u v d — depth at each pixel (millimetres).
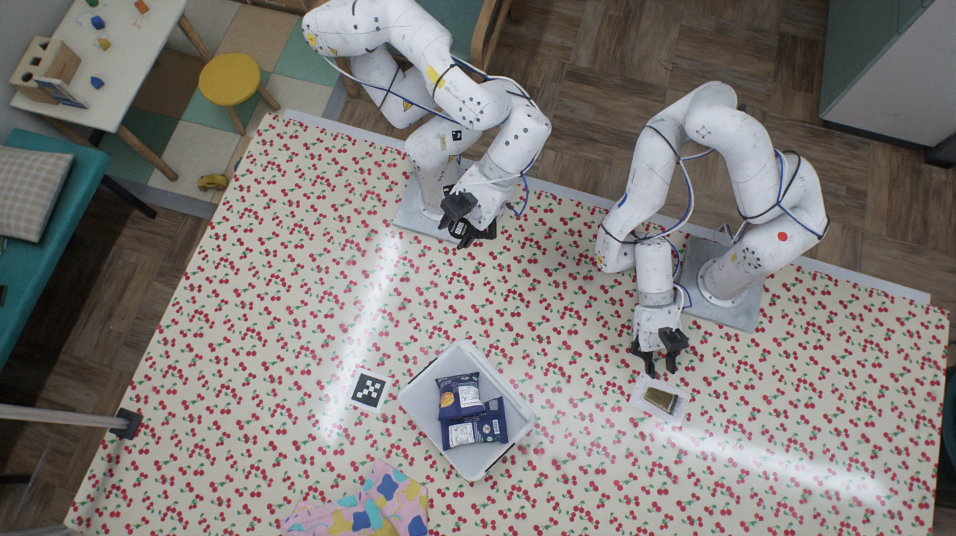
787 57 2599
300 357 1374
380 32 986
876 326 1387
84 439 2091
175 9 2127
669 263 1214
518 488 1279
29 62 1928
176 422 1328
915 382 1344
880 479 1276
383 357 1373
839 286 1420
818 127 2483
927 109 2189
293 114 1590
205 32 2654
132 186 2410
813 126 2485
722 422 1320
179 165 2435
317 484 1284
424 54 982
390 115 1177
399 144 1557
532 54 2610
